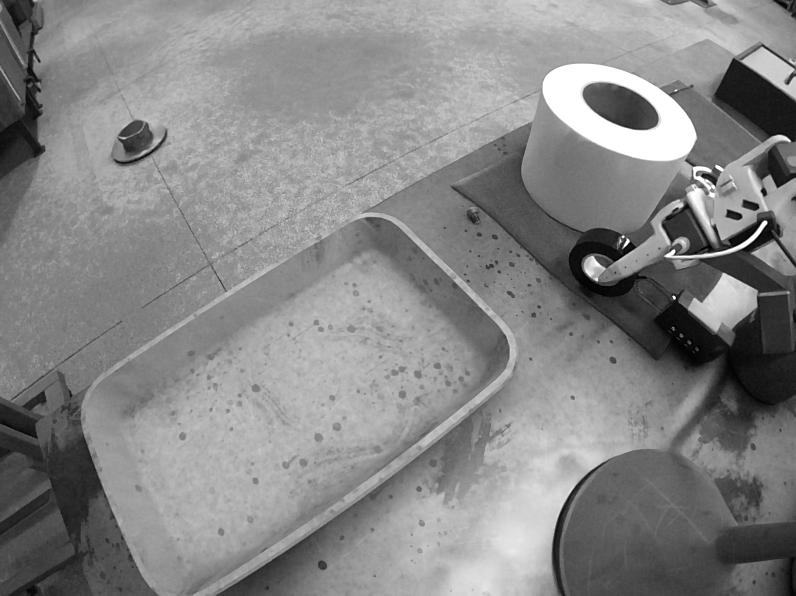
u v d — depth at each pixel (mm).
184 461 287
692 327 301
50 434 298
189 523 263
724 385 302
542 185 388
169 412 308
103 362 1304
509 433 297
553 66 2194
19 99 1768
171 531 258
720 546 160
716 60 619
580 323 341
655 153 300
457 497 274
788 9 3768
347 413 306
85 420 266
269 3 2866
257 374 324
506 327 298
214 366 328
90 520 262
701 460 272
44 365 1298
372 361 328
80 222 1672
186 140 1924
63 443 294
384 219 355
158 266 1513
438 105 1971
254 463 287
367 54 2281
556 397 309
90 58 2693
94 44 2861
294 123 1934
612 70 370
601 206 354
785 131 468
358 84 2098
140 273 1500
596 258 374
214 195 1698
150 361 303
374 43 2358
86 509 266
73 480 278
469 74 2131
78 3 3847
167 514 266
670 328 320
